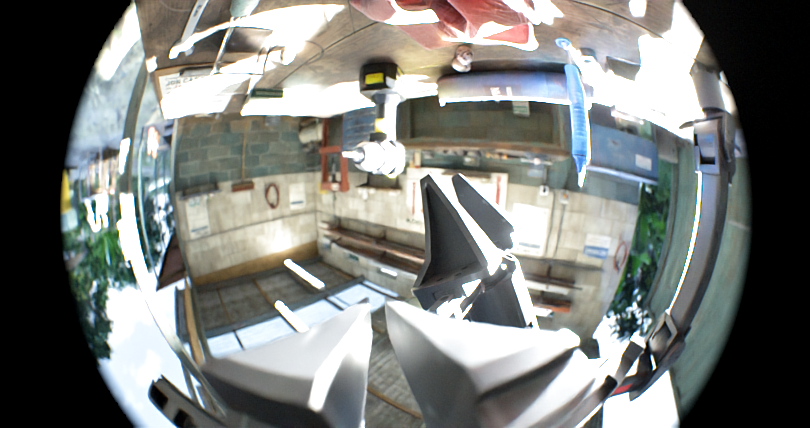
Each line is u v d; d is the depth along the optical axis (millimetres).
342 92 488
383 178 3056
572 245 1797
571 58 180
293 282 3333
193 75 137
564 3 73
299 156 3659
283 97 401
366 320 75
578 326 1755
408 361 60
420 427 1049
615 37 66
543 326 2053
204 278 2205
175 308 1259
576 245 1768
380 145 362
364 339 67
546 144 1313
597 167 1108
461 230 134
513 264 156
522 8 97
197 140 1860
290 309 2424
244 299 2424
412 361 56
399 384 1580
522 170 2018
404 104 2650
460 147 1686
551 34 146
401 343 67
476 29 133
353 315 66
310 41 215
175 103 182
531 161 1286
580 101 160
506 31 149
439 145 1766
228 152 2432
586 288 1703
